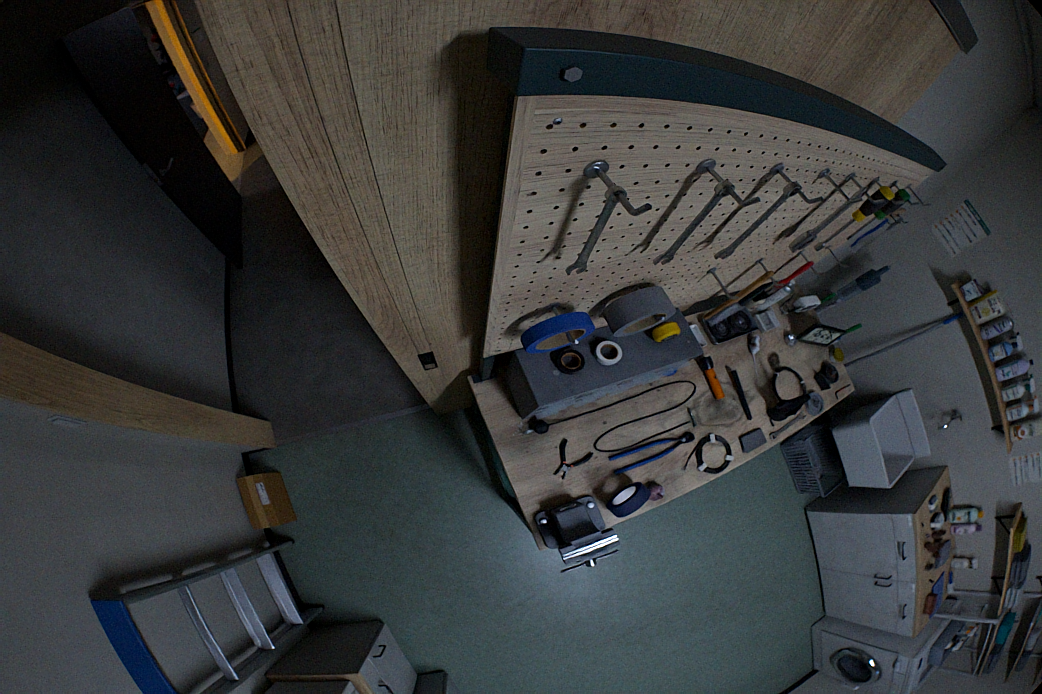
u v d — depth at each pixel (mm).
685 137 238
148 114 962
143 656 329
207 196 1677
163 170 1141
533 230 331
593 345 810
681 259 512
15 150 307
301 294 2022
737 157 275
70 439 581
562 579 1525
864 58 170
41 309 551
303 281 2056
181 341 1371
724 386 1070
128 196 1013
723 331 1123
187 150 1424
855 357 1602
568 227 342
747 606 1437
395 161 281
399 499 1639
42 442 467
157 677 307
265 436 1600
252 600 1036
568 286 492
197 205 1530
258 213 2259
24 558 234
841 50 169
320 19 127
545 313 573
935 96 225
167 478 973
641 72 158
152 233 1221
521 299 489
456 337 778
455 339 789
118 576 508
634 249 432
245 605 884
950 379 958
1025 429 439
